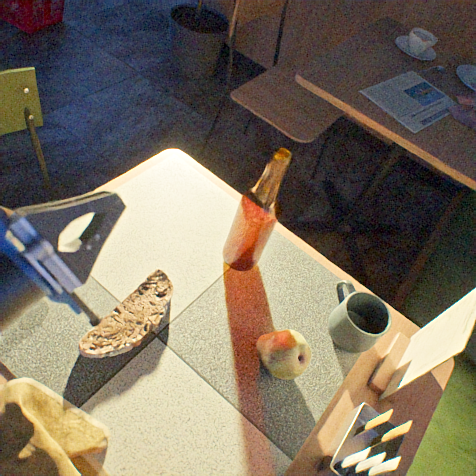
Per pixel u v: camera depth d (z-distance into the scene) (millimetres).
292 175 2101
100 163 1867
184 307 699
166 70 2405
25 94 924
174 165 893
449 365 748
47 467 517
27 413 538
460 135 1229
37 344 612
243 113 2321
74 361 609
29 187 1704
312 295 771
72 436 546
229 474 566
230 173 2012
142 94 2225
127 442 562
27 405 561
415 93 1309
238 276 760
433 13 1845
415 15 1890
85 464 536
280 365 615
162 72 2385
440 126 1235
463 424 1001
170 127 2116
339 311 692
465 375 1085
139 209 802
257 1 1525
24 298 344
